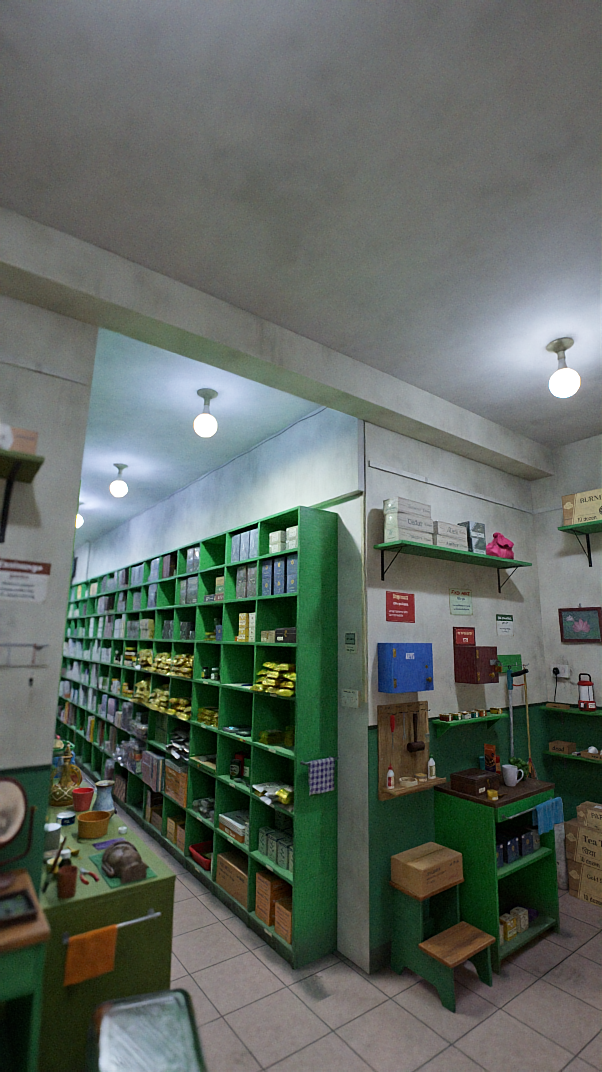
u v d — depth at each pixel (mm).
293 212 1743
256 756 2932
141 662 4601
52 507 1843
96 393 3088
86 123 1426
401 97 1349
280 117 1410
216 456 4159
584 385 2902
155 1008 1509
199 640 3699
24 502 1789
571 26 1164
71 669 7137
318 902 2519
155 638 4467
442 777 2850
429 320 2337
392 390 2821
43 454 1853
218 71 1288
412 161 1541
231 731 3192
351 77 1300
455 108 1374
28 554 1770
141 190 1655
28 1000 1267
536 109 1368
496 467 3684
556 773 3515
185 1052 1345
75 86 1322
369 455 2912
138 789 4584
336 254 1938
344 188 1643
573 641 3526
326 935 2515
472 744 3054
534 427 3497
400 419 2903
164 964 1820
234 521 4005
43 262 1765
